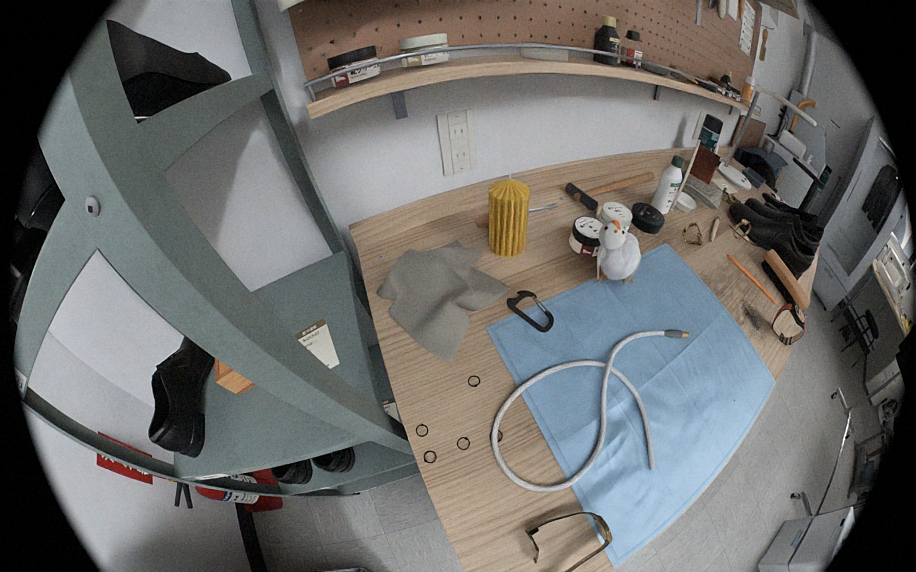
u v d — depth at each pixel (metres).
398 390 0.331
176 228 0.070
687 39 0.336
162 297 0.070
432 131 0.420
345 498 0.868
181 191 0.272
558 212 0.518
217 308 0.092
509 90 0.405
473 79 0.370
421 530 0.793
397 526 0.803
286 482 0.462
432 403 0.319
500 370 0.338
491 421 0.300
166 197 0.064
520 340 0.358
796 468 0.497
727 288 0.371
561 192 0.561
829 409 0.547
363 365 0.355
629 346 0.334
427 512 0.839
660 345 0.327
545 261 0.441
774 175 0.675
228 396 0.326
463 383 0.332
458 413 0.309
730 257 0.409
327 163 0.385
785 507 0.400
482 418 0.303
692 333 0.329
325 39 0.228
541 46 0.262
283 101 0.266
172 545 0.270
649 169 0.634
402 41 0.240
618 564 0.171
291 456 0.277
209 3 0.103
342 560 0.694
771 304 0.331
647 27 0.314
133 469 0.295
